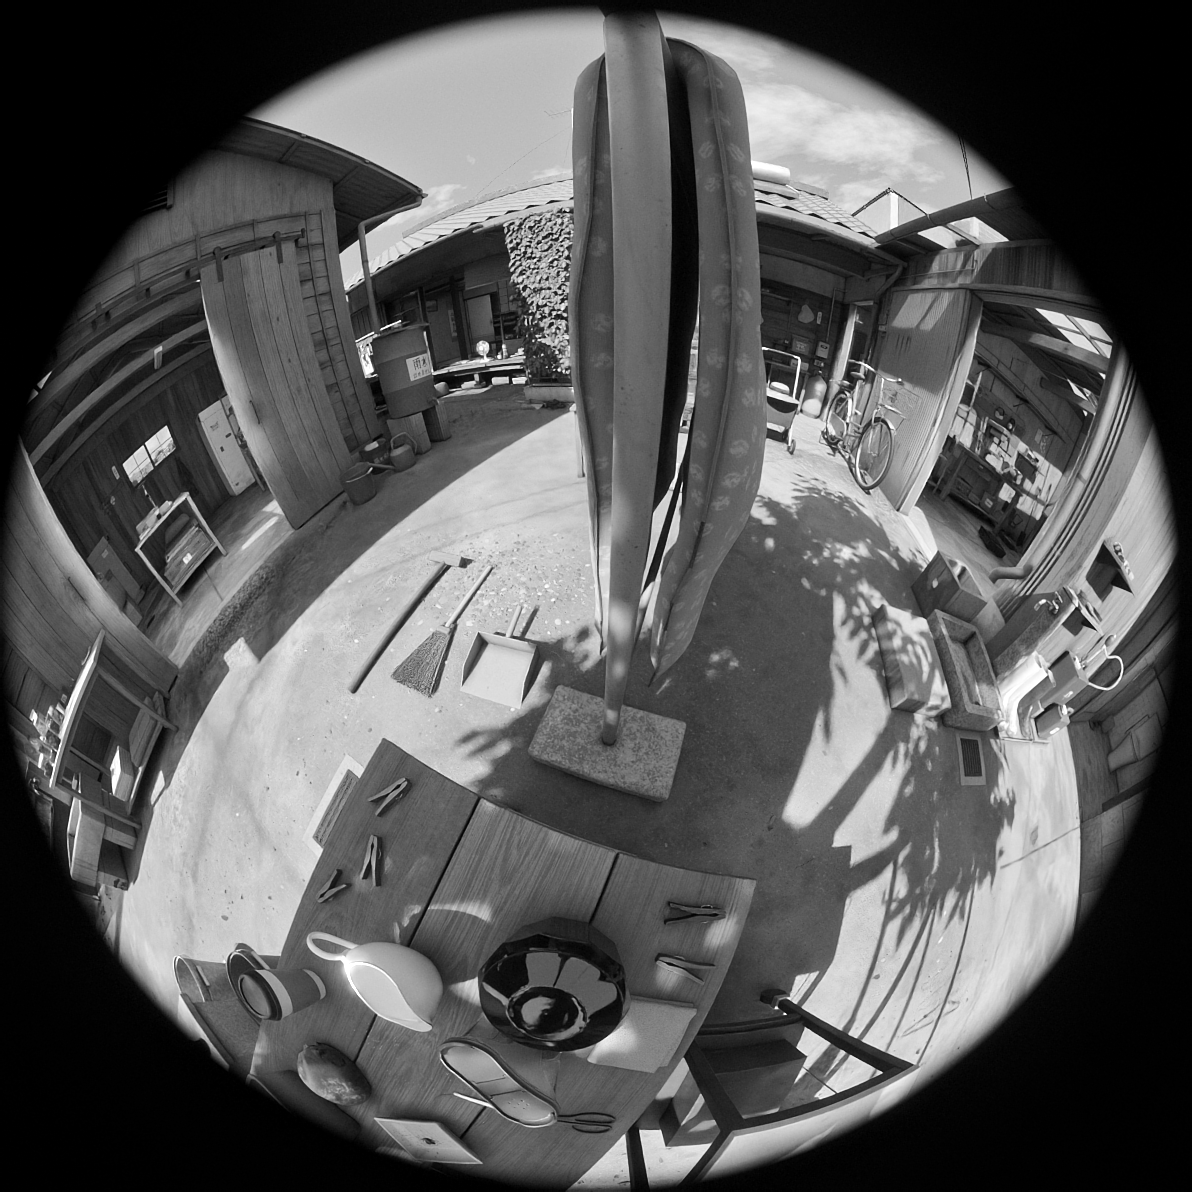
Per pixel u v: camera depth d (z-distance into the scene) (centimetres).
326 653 103.8
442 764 78.8
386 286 305.8
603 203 11.6
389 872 21.6
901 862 42.2
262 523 198.6
